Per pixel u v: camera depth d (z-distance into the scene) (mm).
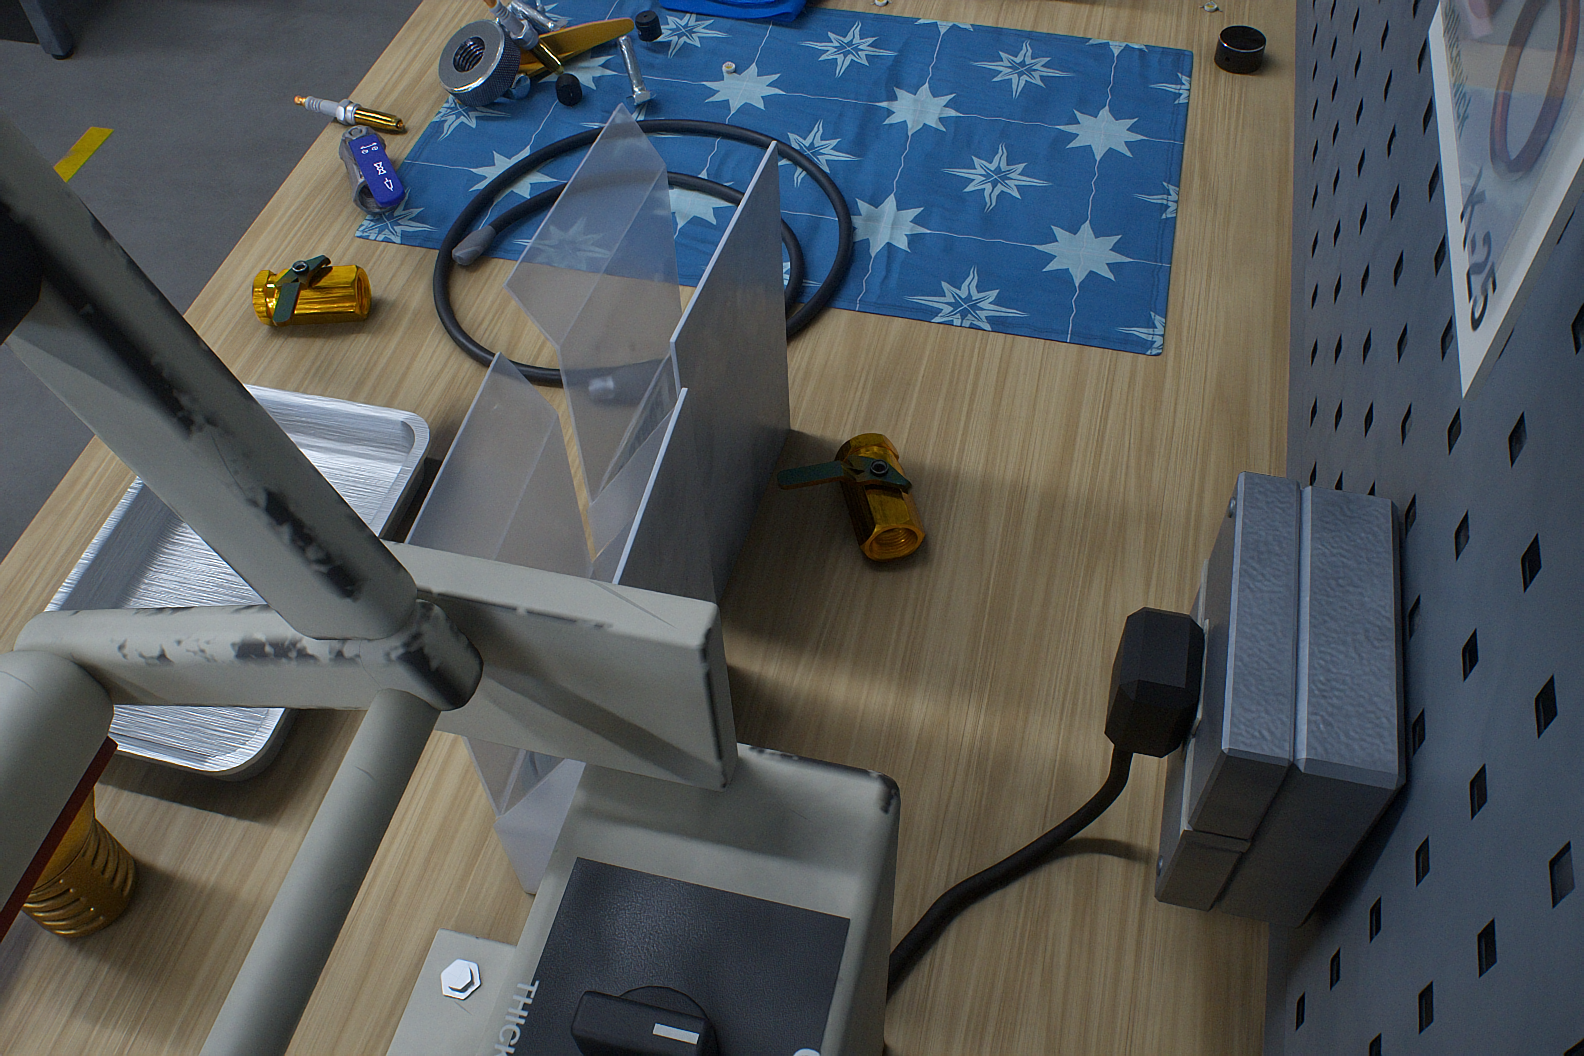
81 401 223
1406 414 432
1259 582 391
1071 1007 496
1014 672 586
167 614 304
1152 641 416
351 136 776
